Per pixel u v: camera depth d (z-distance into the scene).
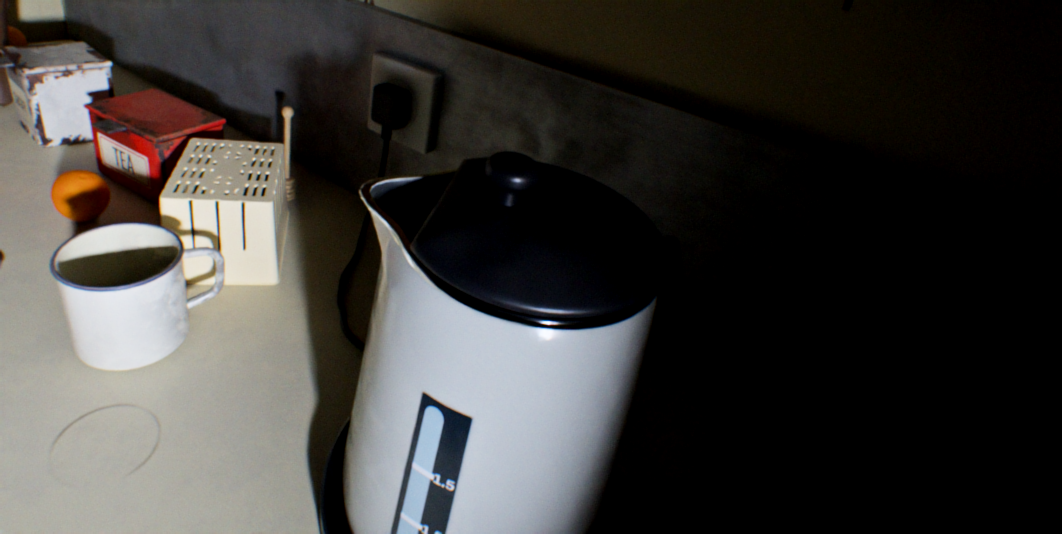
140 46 0.883
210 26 0.757
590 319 0.205
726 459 0.274
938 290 0.373
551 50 0.498
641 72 0.458
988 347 0.367
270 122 0.746
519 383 0.214
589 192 0.266
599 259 0.221
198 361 0.433
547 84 0.492
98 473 0.347
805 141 0.405
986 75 0.339
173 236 0.434
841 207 0.390
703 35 0.423
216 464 0.363
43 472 0.342
